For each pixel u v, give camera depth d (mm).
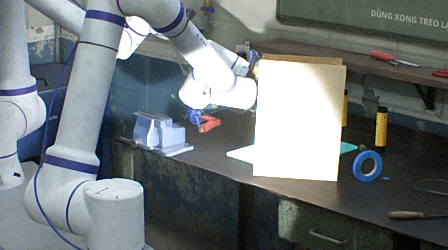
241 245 3710
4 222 2805
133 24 3009
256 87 2943
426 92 2989
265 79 2666
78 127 2406
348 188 2633
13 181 3120
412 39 2965
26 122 3206
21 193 3065
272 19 3412
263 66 2660
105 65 2431
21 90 3210
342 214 2441
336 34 3211
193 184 3930
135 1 2373
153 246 4226
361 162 2660
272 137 2695
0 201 2985
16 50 3187
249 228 3688
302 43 3310
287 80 2654
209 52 2641
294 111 2669
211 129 3221
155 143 2917
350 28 3140
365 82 3164
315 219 2545
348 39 3178
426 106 2986
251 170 2787
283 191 2607
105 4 2425
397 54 3041
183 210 4015
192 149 2990
